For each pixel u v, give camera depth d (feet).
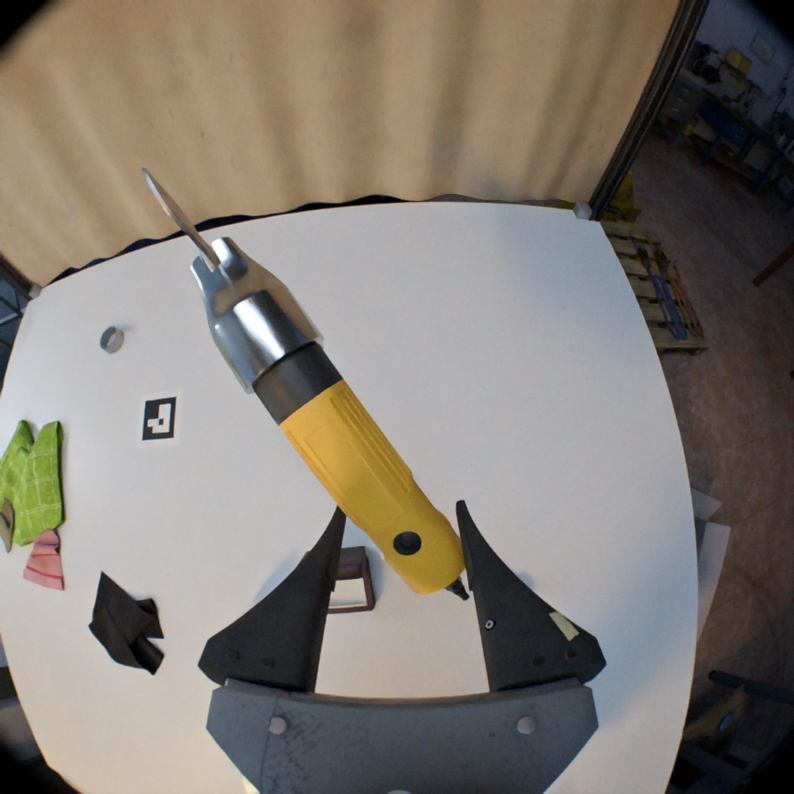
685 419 4.374
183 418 1.502
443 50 1.043
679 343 4.393
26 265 1.547
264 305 0.483
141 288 1.767
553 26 0.843
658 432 1.513
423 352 1.628
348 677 1.147
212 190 1.725
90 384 1.551
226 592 1.250
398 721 0.219
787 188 8.693
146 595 1.206
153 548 1.289
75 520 1.289
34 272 1.656
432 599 1.274
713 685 2.775
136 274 1.809
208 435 1.479
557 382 1.591
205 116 1.229
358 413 0.537
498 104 1.344
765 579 3.345
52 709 0.774
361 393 1.558
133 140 1.172
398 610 1.257
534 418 1.531
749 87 4.278
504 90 1.256
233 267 0.508
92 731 0.802
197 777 0.831
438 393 1.563
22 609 1.022
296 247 1.839
